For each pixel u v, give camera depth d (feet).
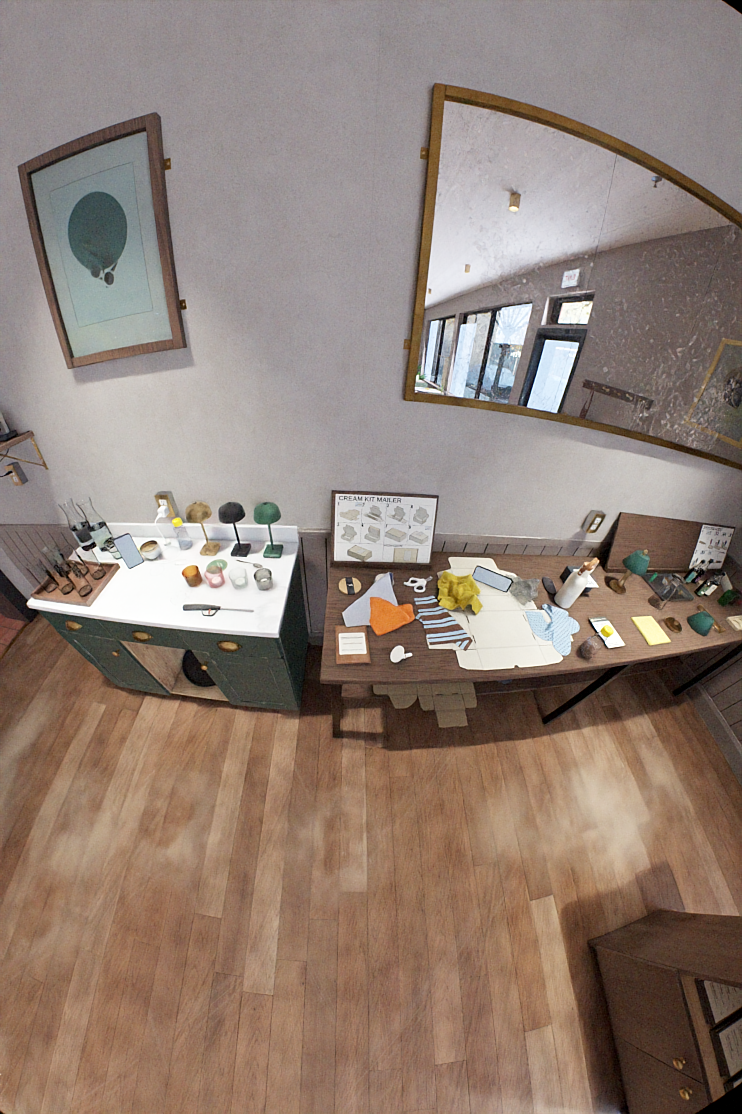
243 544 4.018
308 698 5.178
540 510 3.857
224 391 2.887
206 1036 1.257
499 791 3.836
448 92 1.061
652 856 2.581
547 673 2.796
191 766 4.003
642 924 1.817
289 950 2.189
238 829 3.361
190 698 4.955
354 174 1.595
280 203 1.744
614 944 1.669
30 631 5.548
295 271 2.146
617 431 2.920
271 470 3.544
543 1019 1.327
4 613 5.575
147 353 2.544
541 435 3.134
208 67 0.904
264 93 1.108
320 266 2.123
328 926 2.455
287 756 4.319
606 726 4.486
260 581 3.468
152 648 4.226
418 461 3.447
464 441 3.254
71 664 5.094
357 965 2.082
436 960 2.092
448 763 4.264
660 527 3.848
